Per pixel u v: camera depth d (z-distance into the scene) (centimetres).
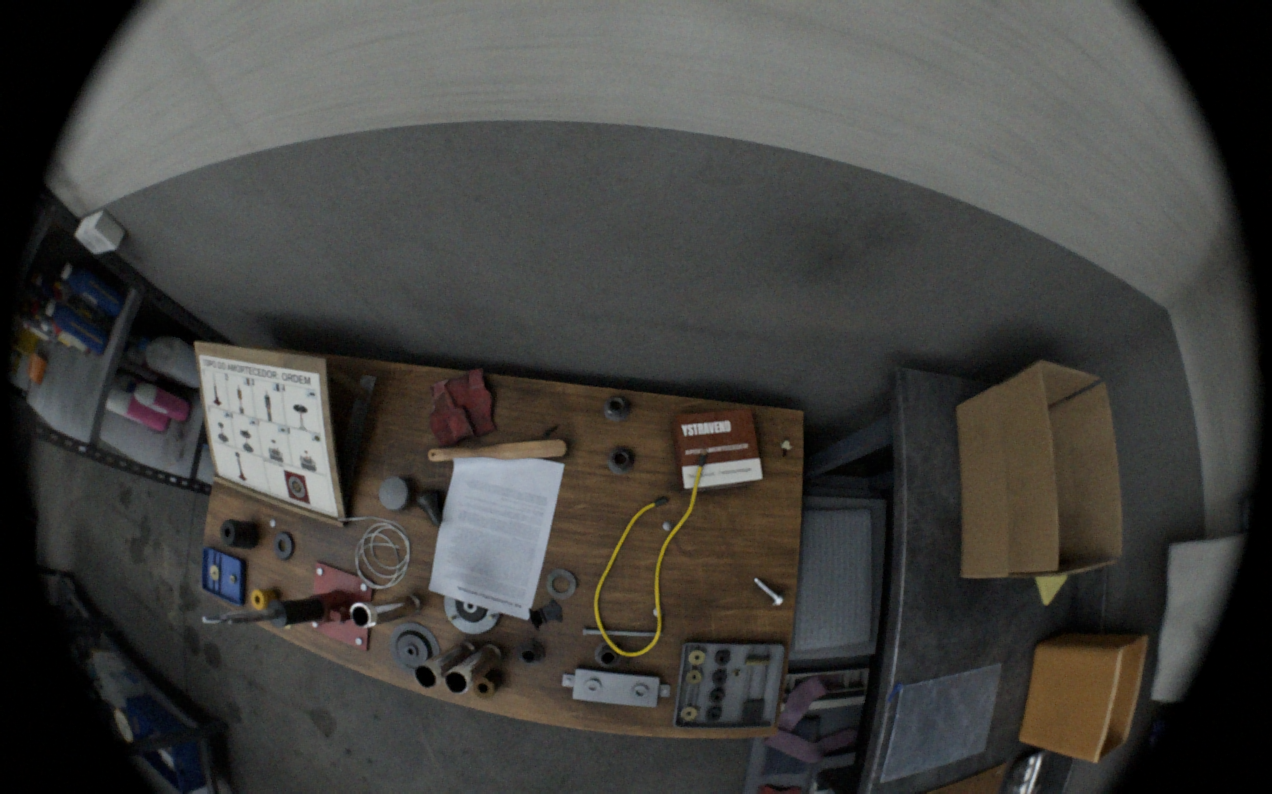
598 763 110.8
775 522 80.5
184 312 79.4
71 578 93.3
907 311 55.8
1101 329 46.1
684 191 42.4
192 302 75.5
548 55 28.6
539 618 72.1
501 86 31.5
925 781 39.4
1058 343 53.6
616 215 47.1
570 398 87.3
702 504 81.4
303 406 69.4
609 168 40.5
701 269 54.9
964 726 42.2
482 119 35.0
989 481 48.8
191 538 122.7
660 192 43.0
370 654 67.8
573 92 32.1
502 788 105.0
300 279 64.5
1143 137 17.3
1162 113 13.6
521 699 67.5
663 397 88.1
